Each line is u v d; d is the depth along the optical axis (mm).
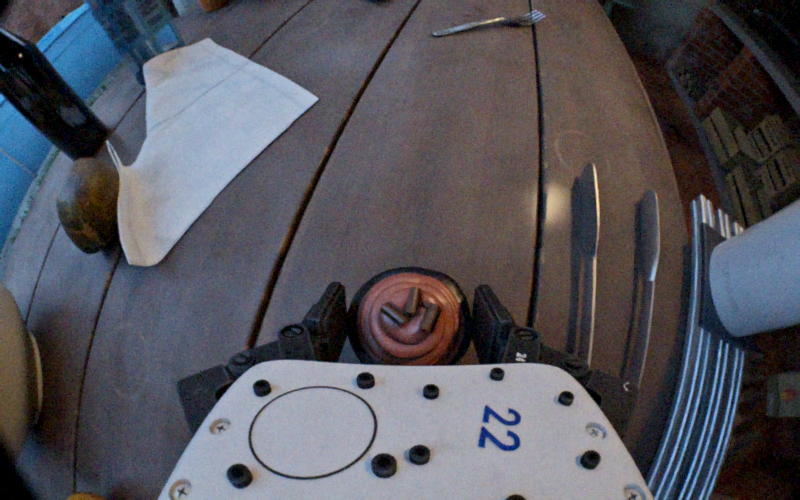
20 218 904
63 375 126
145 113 258
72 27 997
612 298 186
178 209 201
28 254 168
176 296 174
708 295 160
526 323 181
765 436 583
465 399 59
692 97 1468
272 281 188
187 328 165
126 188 175
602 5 1471
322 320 107
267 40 315
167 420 135
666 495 103
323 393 60
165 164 220
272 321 173
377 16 331
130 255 156
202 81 269
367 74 274
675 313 180
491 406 56
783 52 718
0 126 640
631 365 159
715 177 1236
